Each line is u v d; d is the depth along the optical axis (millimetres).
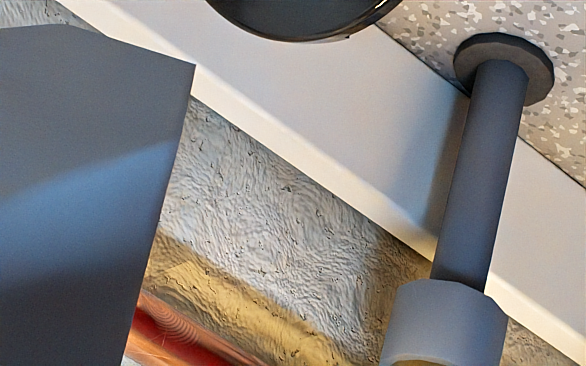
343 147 405
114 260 87
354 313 414
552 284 446
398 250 430
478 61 420
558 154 456
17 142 78
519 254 440
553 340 454
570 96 428
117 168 81
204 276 384
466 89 434
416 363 366
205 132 396
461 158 404
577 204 462
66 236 78
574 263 455
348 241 419
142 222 89
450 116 435
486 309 372
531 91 425
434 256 391
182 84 103
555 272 448
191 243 384
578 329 448
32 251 75
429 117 430
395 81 424
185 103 98
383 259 426
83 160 78
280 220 405
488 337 370
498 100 409
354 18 296
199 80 385
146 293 323
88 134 83
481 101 410
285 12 306
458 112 438
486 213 393
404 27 424
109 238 84
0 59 93
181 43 378
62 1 371
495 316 374
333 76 409
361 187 408
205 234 388
